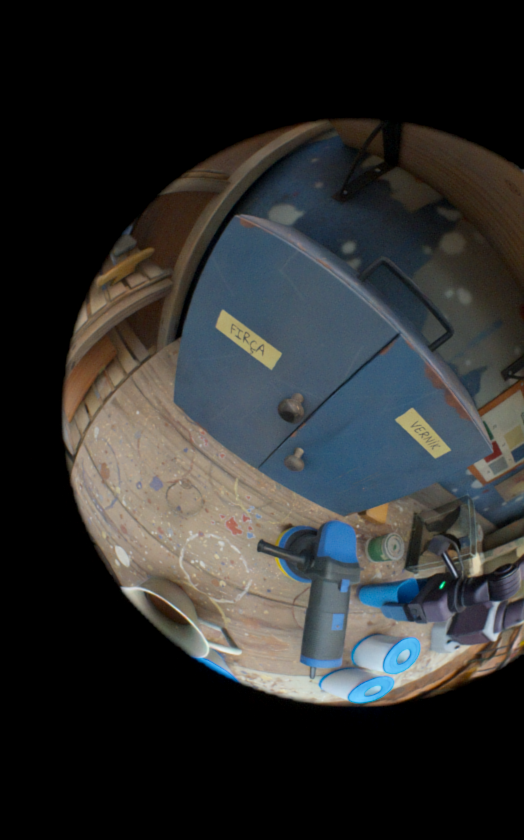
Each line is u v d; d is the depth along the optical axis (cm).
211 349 17.7
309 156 10.6
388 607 20.4
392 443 22.6
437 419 19.8
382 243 24.6
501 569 15.4
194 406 23.8
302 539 25.3
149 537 11.1
